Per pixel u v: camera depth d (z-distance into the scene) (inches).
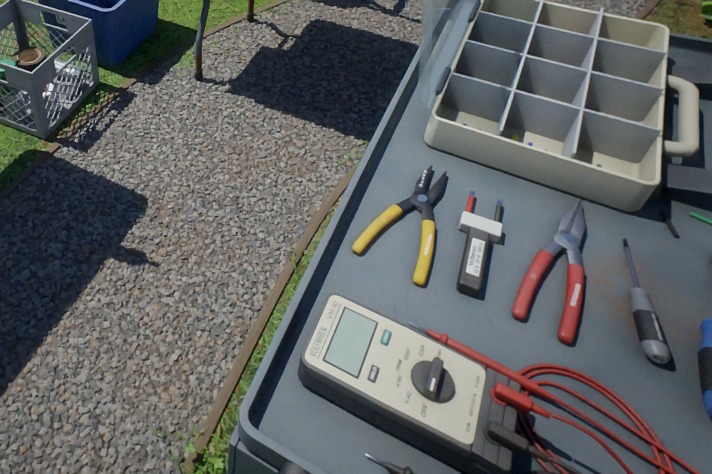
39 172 79.72
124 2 89.96
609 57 37.73
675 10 103.36
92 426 56.73
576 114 33.20
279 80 92.67
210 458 54.55
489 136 32.23
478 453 21.71
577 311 26.77
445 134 33.45
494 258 29.17
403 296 27.75
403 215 31.05
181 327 63.48
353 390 23.20
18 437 56.28
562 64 35.71
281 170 78.92
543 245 29.68
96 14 88.88
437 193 31.63
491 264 28.93
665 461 23.38
